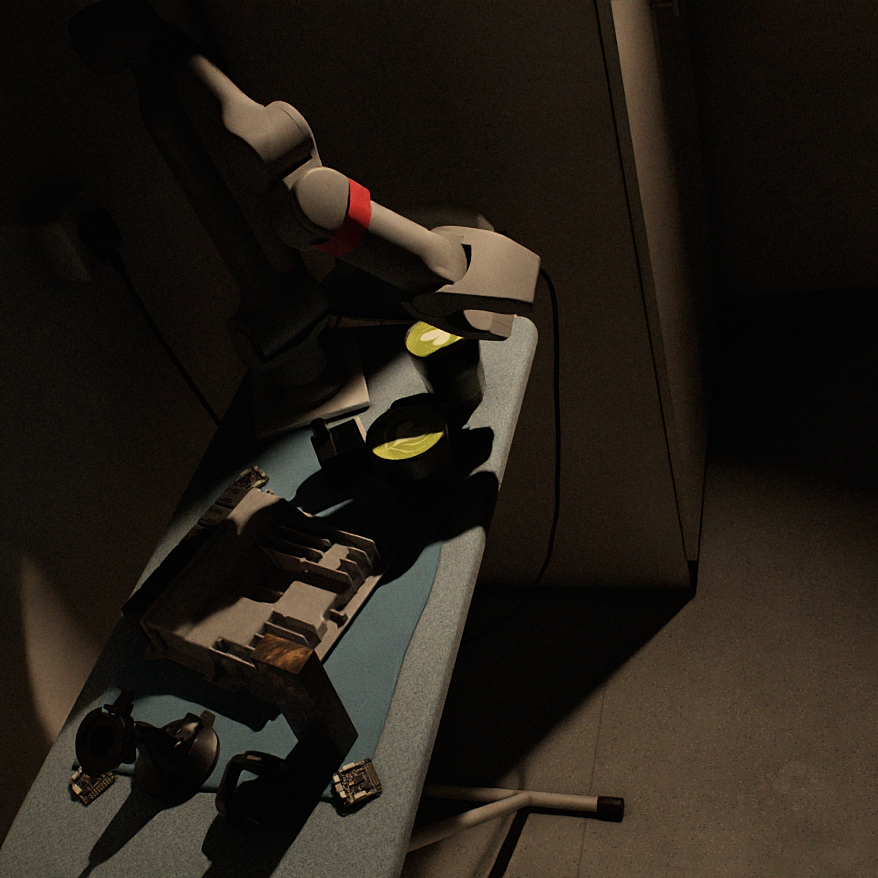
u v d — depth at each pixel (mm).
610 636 2084
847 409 2345
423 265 1114
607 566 2123
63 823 1010
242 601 1102
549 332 1761
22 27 1193
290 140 1060
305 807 957
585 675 2036
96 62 1137
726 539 2179
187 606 1108
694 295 2125
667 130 1830
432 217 1387
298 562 1128
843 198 2335
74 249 1202
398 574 1123
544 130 1519
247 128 1047
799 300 2519
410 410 1164
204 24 1542
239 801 979
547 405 1870
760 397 2439
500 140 1545
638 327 1713
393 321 1478
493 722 2014
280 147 1054
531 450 1953
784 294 2530
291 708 956
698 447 2123
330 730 952
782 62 2167
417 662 1038
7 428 1156
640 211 1573
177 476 1451
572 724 1969
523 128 1524
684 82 2063
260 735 1023
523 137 1534
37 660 1190
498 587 2241
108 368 1319
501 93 1496
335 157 1628
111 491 1318
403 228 1106
